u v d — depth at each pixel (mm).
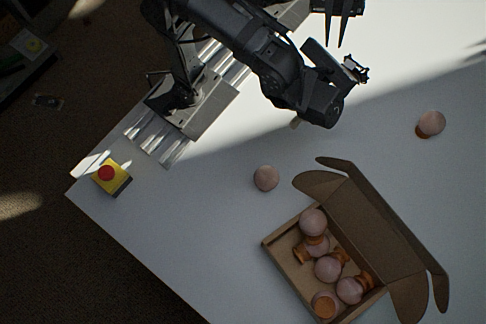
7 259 1791
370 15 1237
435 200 1065
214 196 1077
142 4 732
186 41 797
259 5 1199
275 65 660
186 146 1096
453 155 1101
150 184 1090
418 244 710
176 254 1034
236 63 1195
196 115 1107
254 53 663
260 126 1134
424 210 1057
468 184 1076
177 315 1711
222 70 1154
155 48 2098
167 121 1102
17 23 1943
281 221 1055
